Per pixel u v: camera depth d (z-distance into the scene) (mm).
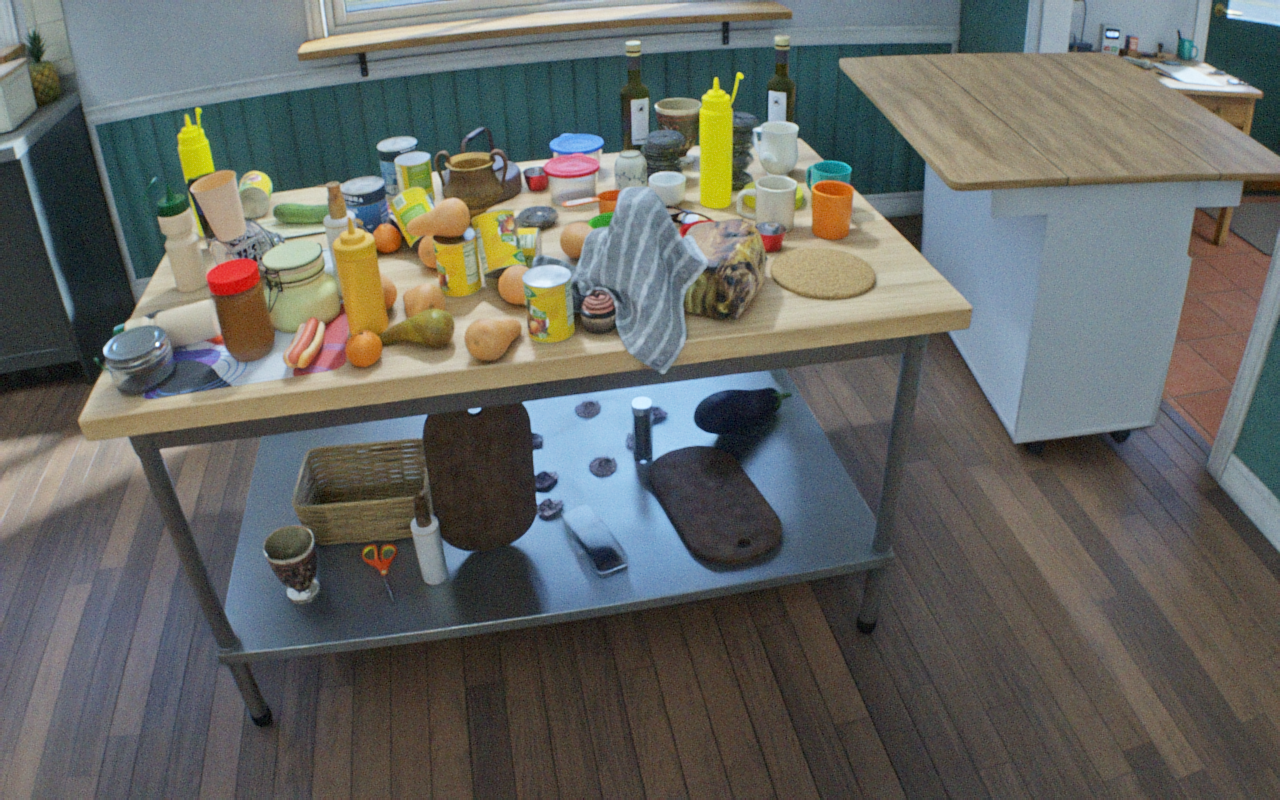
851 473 2547
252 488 2167
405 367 1445
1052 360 2369
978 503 2418
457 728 1884
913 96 2542
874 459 2594
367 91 3305
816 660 2008
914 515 2392
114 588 2220
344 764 1803
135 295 3531
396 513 1964
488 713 1917
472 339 1419
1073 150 2129
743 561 1920
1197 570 2143
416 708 1928
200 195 1592
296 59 3194
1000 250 2484
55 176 2843
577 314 1566
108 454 2709
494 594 1870
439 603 1851
